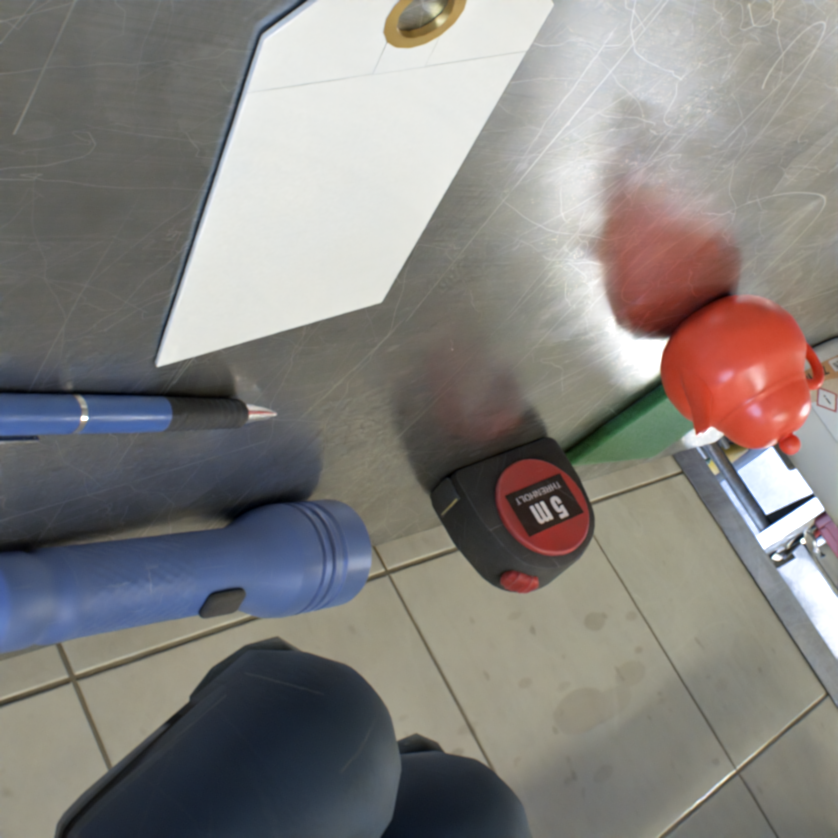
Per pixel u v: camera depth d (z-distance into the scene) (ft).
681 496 2.976
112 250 0.793
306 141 0.790
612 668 2.363
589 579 2.500
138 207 0.766
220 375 1.065
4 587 1.091
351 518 1.512
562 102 0.955
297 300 0.998
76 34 0.602
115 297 0.849
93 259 0.791
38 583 1.119
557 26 0.847
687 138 1.165
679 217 1.364
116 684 1.627
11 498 1.057
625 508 2.769
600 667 2.340
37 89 0.621
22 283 0.771
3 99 0.615
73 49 0.610
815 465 2.545
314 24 0.686
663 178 1.226
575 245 1.261
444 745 1.947
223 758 0.198
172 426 1.025
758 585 2.939
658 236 1.383
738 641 2.729
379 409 1.393
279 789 0.197
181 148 0.734
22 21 0.575
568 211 1.166
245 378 1.101
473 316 1.285
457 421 1.619
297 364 1.139
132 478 1.169
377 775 0.208
